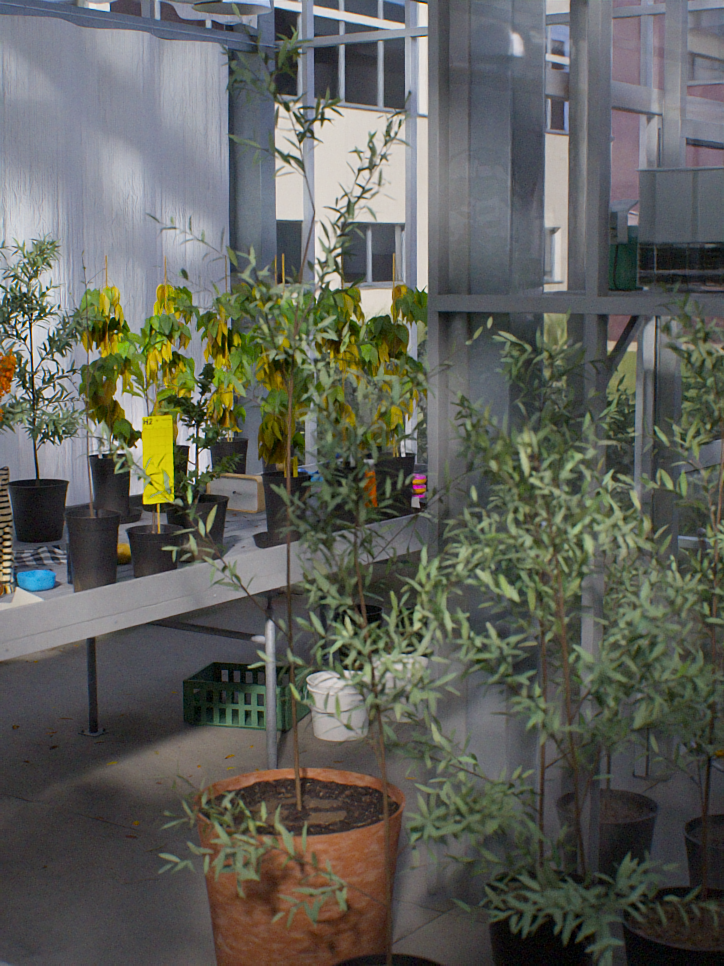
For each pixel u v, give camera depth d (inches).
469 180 158.23
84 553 175.85
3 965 80.51
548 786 205.96
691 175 148.31
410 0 268.89
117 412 229.40
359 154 147.12
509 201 156.32
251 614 306.82
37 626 166.37
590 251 149.03
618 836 166.22
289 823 147.42
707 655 273.35
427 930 161.72
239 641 285.17
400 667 242.40
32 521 211.48
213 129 294.17
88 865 179.43
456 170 158.51
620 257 157.26
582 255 178.78
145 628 295.43
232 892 145.08
